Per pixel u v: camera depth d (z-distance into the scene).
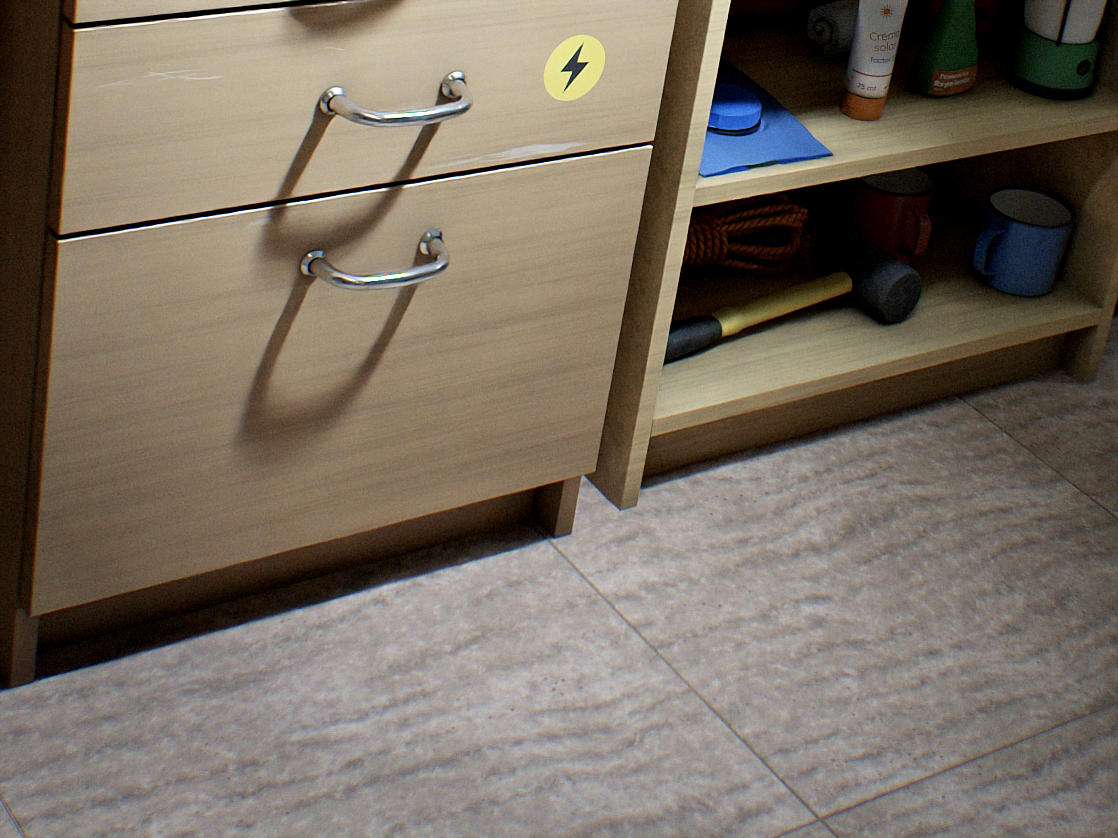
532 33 1.688
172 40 1.510
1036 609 1.965
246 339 1.643
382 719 1.703
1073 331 2.337
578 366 1.852
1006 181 2.393
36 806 1.566
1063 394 2.309
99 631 1.734
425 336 1.742
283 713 1.691
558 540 1.943
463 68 1.662
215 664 1.728
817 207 2.404
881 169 2.041
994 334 2.215
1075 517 2.107
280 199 1.613
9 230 1.582
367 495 1.771
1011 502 2.112
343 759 1.657
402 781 1.646
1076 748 1.804
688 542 1.971
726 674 1.817
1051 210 2.336
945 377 2.253
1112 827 1.726
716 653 1.839
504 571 1.892
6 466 1.630
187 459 1.654
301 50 1.573
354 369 1.714
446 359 1.764
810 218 2.378
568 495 1.933
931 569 1.994
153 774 1.612
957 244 2.379
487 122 1.696
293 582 1.830
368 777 1.644
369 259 1.681
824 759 1.743
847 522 2.039
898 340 2.173
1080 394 2.315
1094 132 2.201
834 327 2.175
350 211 1.653
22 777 1.588
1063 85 2.212
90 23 1.479
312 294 1.662
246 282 1.623
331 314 1.680
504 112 1.701
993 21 2.317
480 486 1.840
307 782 1.630
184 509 1.671
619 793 1.672
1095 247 2.302
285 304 1.652
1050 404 2.287
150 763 1.621
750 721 1.769
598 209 1.796
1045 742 1.805
